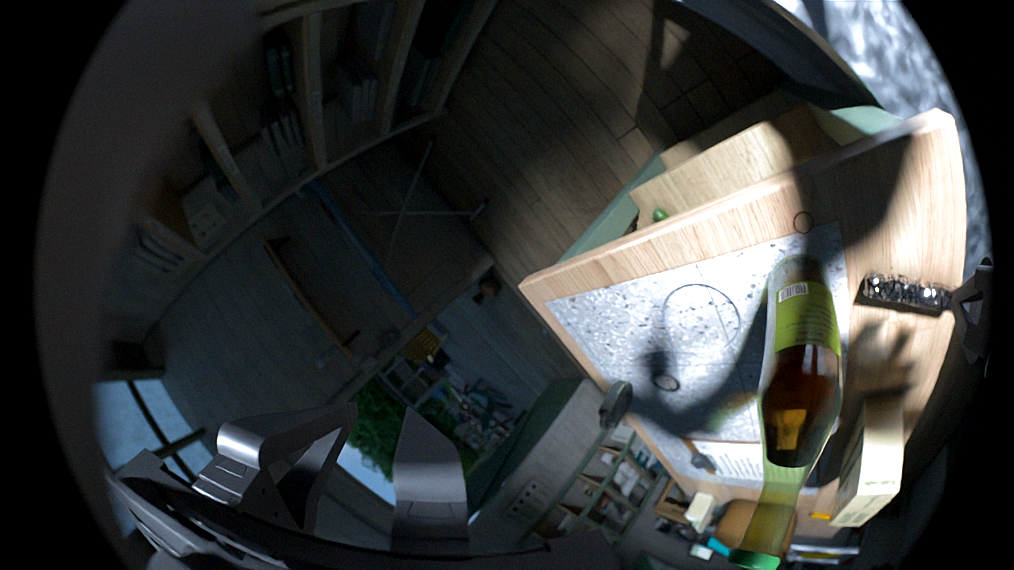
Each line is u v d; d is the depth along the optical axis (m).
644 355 0.408
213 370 1.085
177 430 0.726
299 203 1.606
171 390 0.830
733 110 0.628
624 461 2.142
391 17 0.633
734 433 0.359
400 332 1.835
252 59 0.525
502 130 1.373
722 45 0.497
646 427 0.565
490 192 1.791
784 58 0.324
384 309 1.811
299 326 1.493
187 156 0.563
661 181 0.577
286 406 1.329
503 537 1.798
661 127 0.862
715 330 0.282
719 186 0.482
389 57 0.796
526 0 0.759
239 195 0.778
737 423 0.340
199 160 0.647
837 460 0.187
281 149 0.853
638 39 0.669
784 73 0.407
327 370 1.533
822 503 0.236
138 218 0.280
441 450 0.074
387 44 0.749
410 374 8.768
